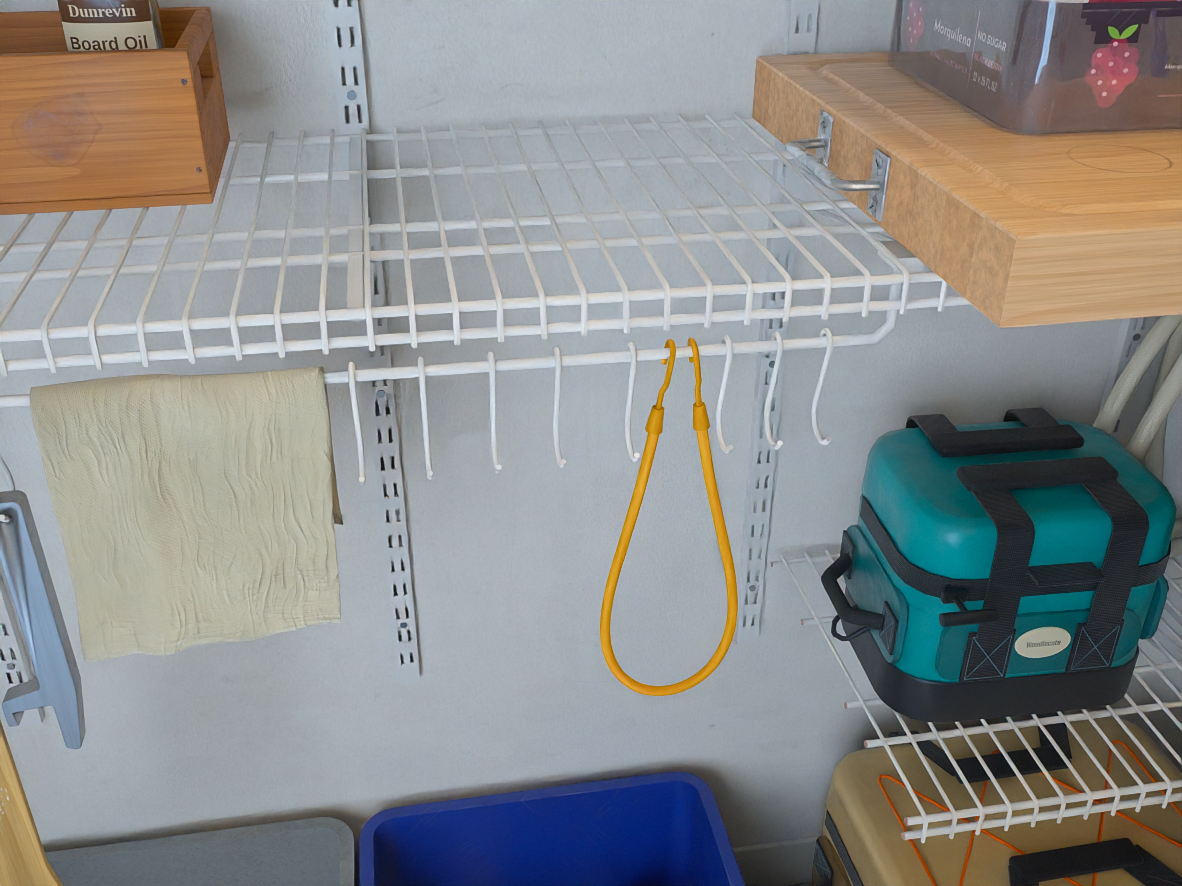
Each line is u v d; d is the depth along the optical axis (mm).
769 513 1293
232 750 1344
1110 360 1286
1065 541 992
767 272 1149
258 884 1396
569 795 1418
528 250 751
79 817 1353
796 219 1122
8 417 1096
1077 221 638
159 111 789
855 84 915
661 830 1473
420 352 1137
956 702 1067
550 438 1211
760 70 1000
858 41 1060
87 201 809
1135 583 1023
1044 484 1019
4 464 748
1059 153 752
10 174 790
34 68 761
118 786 1341
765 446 1247
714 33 1033
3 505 741
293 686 1313
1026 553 979
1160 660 1544
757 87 1012
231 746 1340
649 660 1387
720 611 1368
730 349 773
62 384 714
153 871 1358
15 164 788
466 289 1113
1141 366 1160
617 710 1418
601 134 1061
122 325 656
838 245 763
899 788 1325
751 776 1517
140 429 727
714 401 1223
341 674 1316
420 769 1409
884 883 1223
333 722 1349
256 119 1002
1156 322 1159
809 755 1517
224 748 1340
